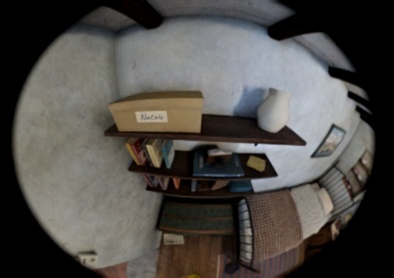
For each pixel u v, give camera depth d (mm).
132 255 263
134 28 174
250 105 424
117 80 362
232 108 445
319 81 223
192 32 219
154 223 819
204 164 523
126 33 187
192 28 204
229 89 386
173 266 466
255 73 319
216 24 180
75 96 177
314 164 729
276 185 1032
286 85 319
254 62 285
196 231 782
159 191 684
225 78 355
